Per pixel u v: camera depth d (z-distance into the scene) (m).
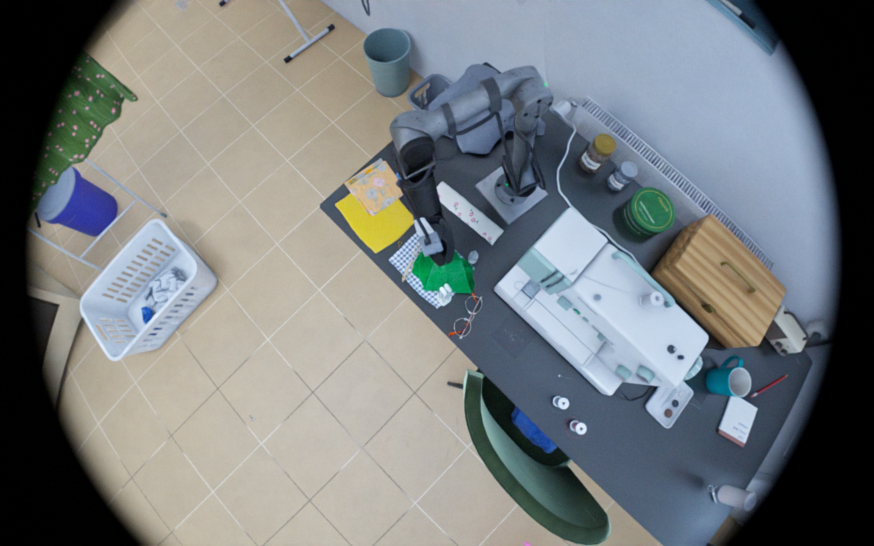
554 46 1.226
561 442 0.890
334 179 1.870
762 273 0.881
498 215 1.051
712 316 0.904
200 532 1.415
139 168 1.892
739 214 1.118
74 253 1.757
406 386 1.605
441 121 0.587
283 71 2.058
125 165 1.898
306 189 1.854
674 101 1.031
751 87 0.812
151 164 1.898
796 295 1.116
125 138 1.948
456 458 1.527
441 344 1.654
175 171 1.884
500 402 1.122
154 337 1.519
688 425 0.897
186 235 1.786
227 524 1.432
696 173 1.151
